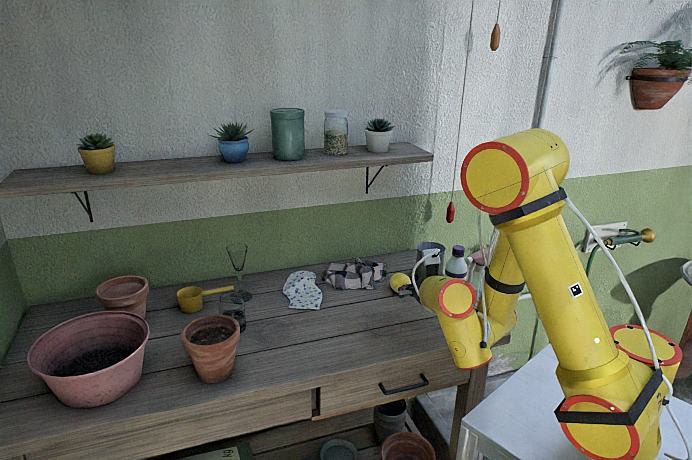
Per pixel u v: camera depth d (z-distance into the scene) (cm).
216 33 123.4
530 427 93.8
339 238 158.9
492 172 74.2
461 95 153.3
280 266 155.6
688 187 206.1
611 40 164.1
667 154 194.2
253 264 152.2
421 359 115.6
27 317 127.5
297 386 106.1
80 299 136.1
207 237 143.7
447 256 177.0
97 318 110.3
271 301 136.1
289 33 129.2
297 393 111.3
